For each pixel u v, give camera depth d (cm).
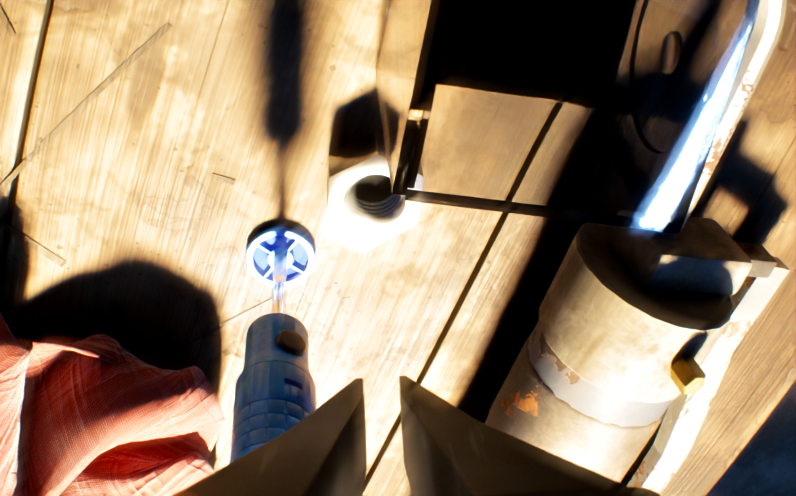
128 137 30.0
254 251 32.8
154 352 35.2
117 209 31.5
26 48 27.8
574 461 32.0
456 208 32.6
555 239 33.7
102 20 27.6
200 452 37.4
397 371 36.6
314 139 30.6
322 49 28.9
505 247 33.7
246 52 28.7
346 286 34.1
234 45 28.5
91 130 29.7
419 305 34.9
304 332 28.8
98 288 33.3
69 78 28.6
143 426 31.8
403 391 18.8
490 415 35.0
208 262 33.0
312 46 28.8
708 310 29.9
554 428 31.7
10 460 32.2
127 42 28.1
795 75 30.5
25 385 34.8
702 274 29.8
